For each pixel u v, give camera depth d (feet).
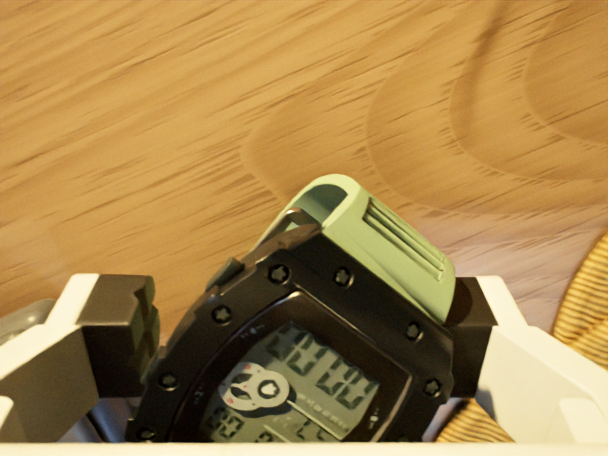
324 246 0.278
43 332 0.303
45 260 0.469
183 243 0.471
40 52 0.422
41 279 0.474
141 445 0.214
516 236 0.486
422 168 0.464
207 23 0.423
